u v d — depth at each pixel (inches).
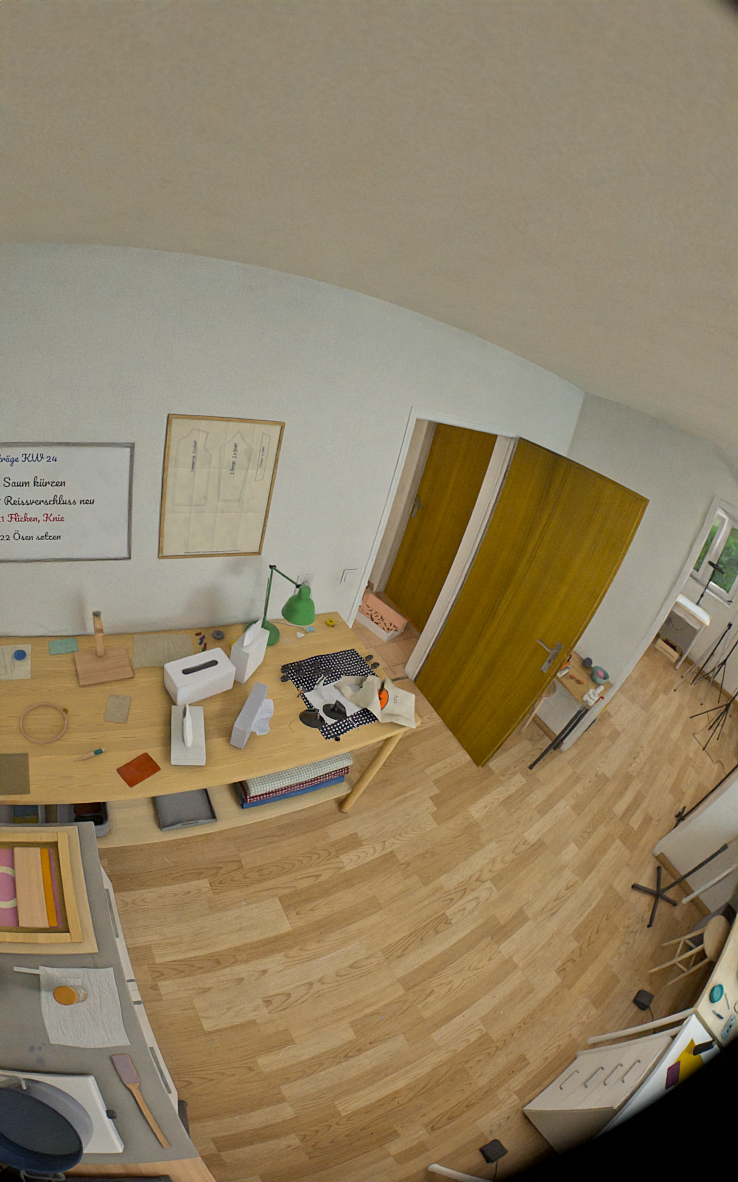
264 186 19.89
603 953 26.58
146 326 47.09
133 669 59.54
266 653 68.38
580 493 64.48
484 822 67.59
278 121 11.77
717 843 28.25
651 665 121.64
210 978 36.22
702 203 4.91
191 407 54.19
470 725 88.09
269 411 58.43
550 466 71.43
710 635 111.47
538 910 43.35
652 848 46.64
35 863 27.91
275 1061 21.33
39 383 45.33
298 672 63.13
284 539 70.01
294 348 55.20
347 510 72.06
